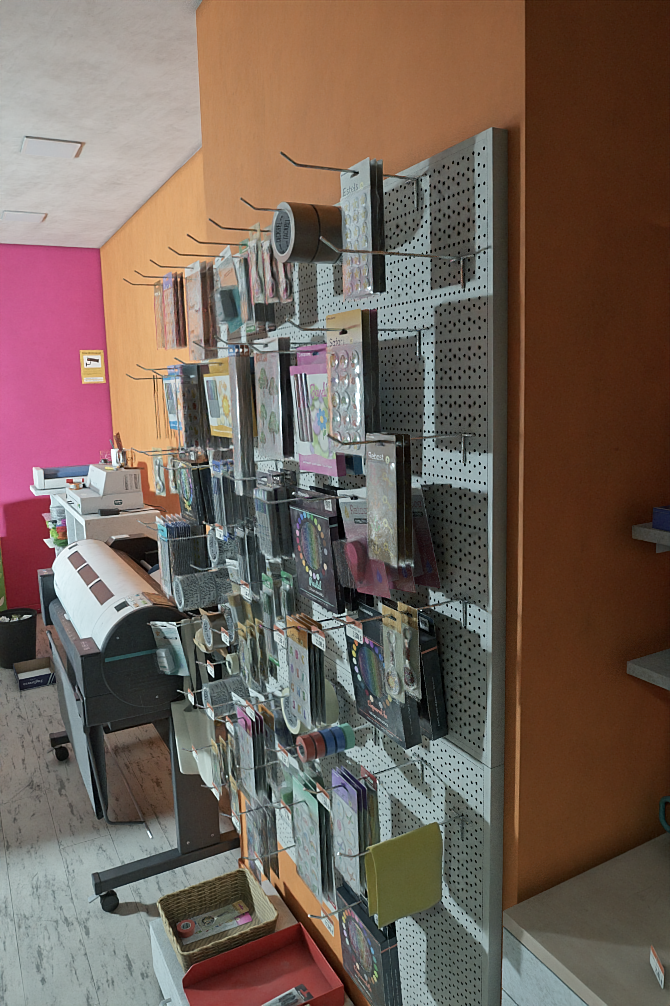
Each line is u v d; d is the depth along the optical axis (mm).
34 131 3107
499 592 1149
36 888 2554
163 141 3303
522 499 1102
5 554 5653
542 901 1179
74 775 3324
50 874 2630
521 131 1026
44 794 3168
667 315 1205
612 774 1283
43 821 2965
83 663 2254
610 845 1306
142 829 2898
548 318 1081
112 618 2350
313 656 1373
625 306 1155
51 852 2759
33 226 4878
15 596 5726
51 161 3524
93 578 3373
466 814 1262
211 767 2318
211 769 2320
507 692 1178
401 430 1330
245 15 1834
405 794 1443
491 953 1245
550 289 1076
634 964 1040
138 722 2382
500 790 1204
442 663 1282
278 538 1506
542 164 1041
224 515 1778
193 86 2707
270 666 1749
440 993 1396
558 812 1227
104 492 3839
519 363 1079
